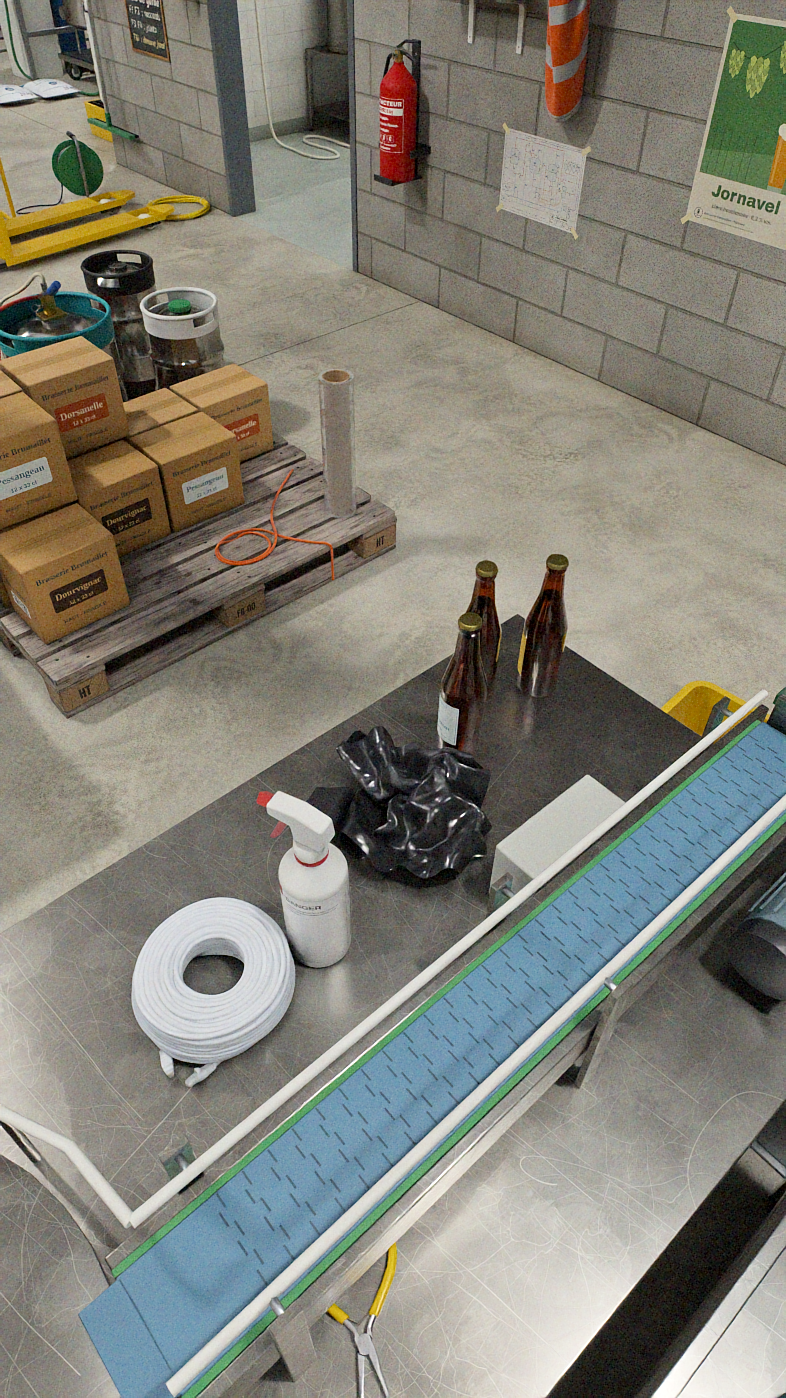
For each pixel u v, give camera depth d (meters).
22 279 4.586
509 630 1.403
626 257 3.447
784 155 2.852
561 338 3.867
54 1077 0.913
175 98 5.170
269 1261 0.688
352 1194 0.721
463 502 3.171
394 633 2.676
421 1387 0.738
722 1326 0.718
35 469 2.341
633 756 1.221
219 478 2.778
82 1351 0.650
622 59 3.101
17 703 2.464
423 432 3.515
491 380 3.828
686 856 0.952
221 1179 0.729
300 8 6.112
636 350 3.609
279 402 3.681
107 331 2.894
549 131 3.445
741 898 1.065
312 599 2.787
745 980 0.992
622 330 3.615
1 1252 0.694
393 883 1.078
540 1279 0.792
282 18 6.069
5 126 6.654
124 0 5.084
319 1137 0.752
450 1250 0.807
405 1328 0.766
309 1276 0.682
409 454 3.398
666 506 3.160
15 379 2.484
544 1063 0.797
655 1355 1.444
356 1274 0.714
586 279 3.631
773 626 2.708
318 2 6.172
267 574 2.641
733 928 1.037
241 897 1.063
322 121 6.668
